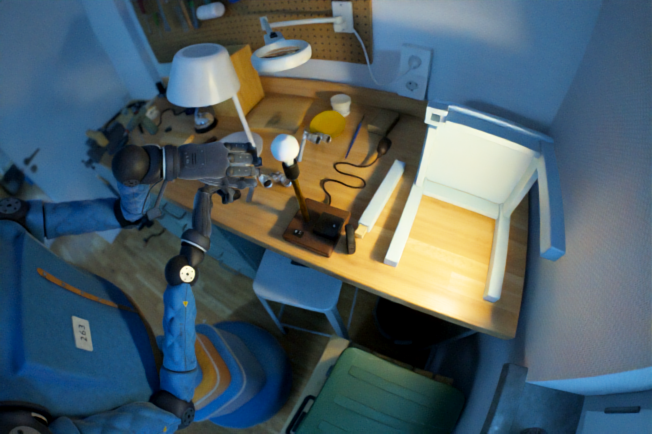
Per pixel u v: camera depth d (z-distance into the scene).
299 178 0.705
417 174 0.634
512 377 0.364
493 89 0.617
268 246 0.616
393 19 0.589
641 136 0.203
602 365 0.190
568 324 0.308
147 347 0.465
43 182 1.089
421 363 1.150
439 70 0.660
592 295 0.272
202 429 1.030
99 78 1.218
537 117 0.599
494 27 0.472
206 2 0.652
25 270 0.249
